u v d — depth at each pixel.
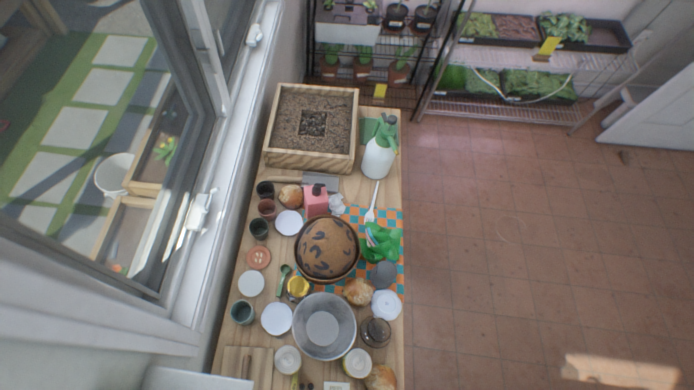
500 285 1.948
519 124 2.520
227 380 0.605
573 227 2.111
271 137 1.255
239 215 1.194
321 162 1.206
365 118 1.387
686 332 1.806
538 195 2.226
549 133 2.473
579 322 1.842
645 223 2.114
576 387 1.694
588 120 2.524
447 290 1.940
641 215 2.141
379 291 1.040
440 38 2.382
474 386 1.706
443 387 1.707
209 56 0.871
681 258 2.001
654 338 1.795
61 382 0.403
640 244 2.048
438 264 2.016
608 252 2.028
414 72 2.619
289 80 2.083
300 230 1.103
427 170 2.340
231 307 0.950
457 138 2.469
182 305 0.848
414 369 1.749
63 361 0.403
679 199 2.189
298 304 0.960
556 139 2.445
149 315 0.585
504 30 2.057
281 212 1.174
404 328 1.846
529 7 2.113
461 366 1.751
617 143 2.397
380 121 1.101
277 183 1.252
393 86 2.520
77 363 0.428
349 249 0.985
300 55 2.525
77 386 0.433
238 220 1.188
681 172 2.287
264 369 0.942
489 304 1.898
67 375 0.412
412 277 1.981
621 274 1.963
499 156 2.384
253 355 0.959
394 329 0.998
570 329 1.826
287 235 1.151
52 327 0.358
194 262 0.902
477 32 2.071
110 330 0.464
